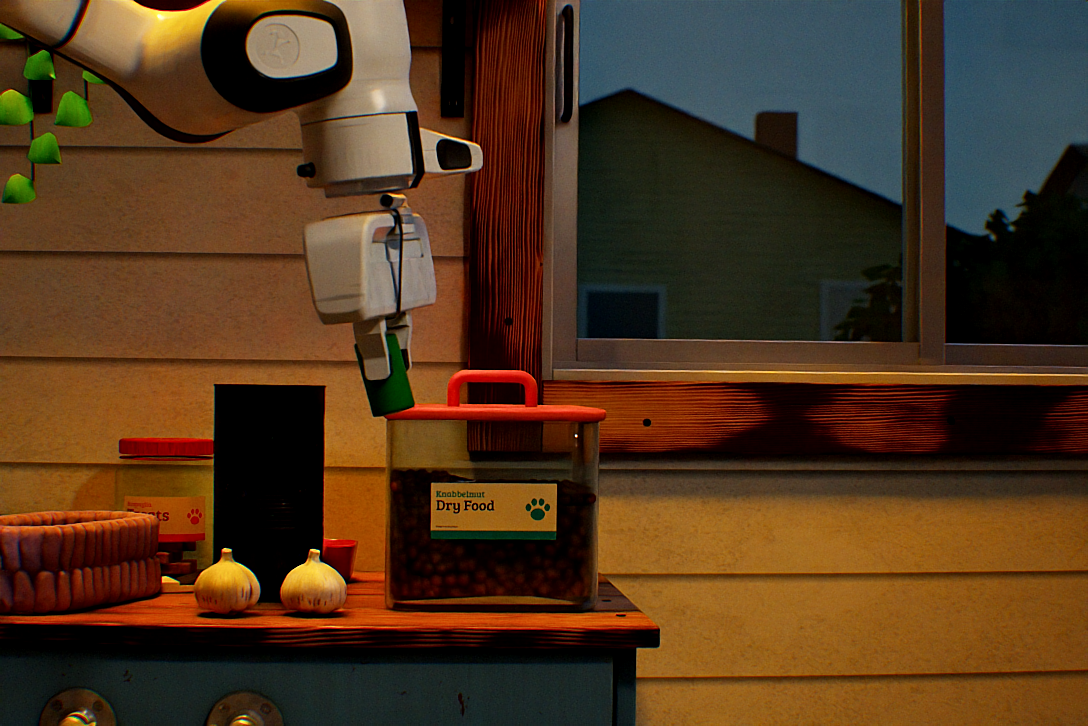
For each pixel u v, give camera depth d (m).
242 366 1.999
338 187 1.378
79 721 1.510
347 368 2.008
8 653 1.542
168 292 1.994
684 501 2.034
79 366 1.986
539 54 2.011
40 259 1.984
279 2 1.309
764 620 2.038
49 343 1.984
